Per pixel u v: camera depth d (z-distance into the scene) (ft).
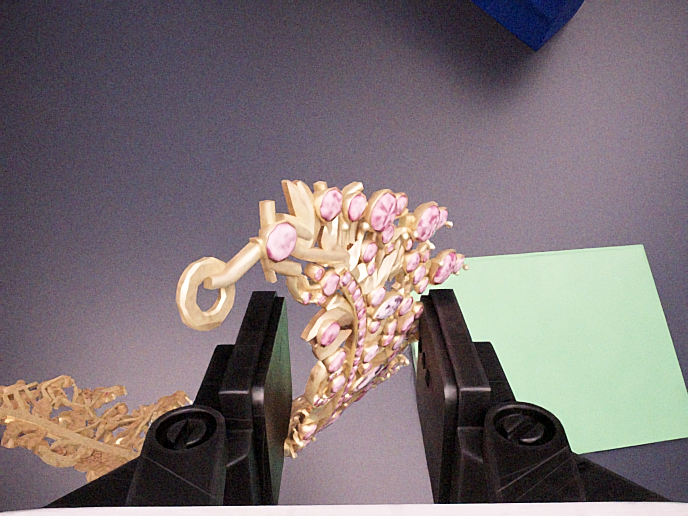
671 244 1.741
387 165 1.711
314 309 1.532
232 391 0.303
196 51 1.767
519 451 0.269
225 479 0.290
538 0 1.757
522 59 1.917
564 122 1.849
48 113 1.633
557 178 1.771
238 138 1.680
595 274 1.635
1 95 1.634
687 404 1.535
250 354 0.336
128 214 1.559
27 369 1.390
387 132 1.751
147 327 1.462
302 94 1.760
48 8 1.757
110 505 0.265
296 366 1.475
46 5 1.760
